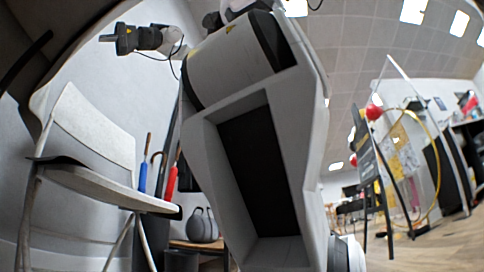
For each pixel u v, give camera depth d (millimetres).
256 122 191
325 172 8234
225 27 191
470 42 1172
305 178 129
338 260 152
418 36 1793
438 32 1509
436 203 1043
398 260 575
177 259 581
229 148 212
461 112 1345
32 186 178
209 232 1118
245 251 182
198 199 1692
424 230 785
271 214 201
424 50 1990
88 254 447
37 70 220
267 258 166
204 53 197
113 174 742
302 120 134
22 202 228
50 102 405
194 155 193
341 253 162
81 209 499
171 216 523
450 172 889
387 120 4245
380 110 1588
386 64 1598
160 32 475
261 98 174
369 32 2063
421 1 1206
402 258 572
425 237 690
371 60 2548
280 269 144
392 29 1882
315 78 133
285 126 141
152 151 1114
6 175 183
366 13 1788
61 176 200
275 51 163
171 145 1370
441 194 992
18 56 147
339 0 1721
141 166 837
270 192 197
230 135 209
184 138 208
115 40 380
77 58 526
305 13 1983
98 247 517
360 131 1363
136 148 957
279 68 171
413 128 1583
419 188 1261
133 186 609
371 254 931
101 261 490
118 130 676
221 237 1593
